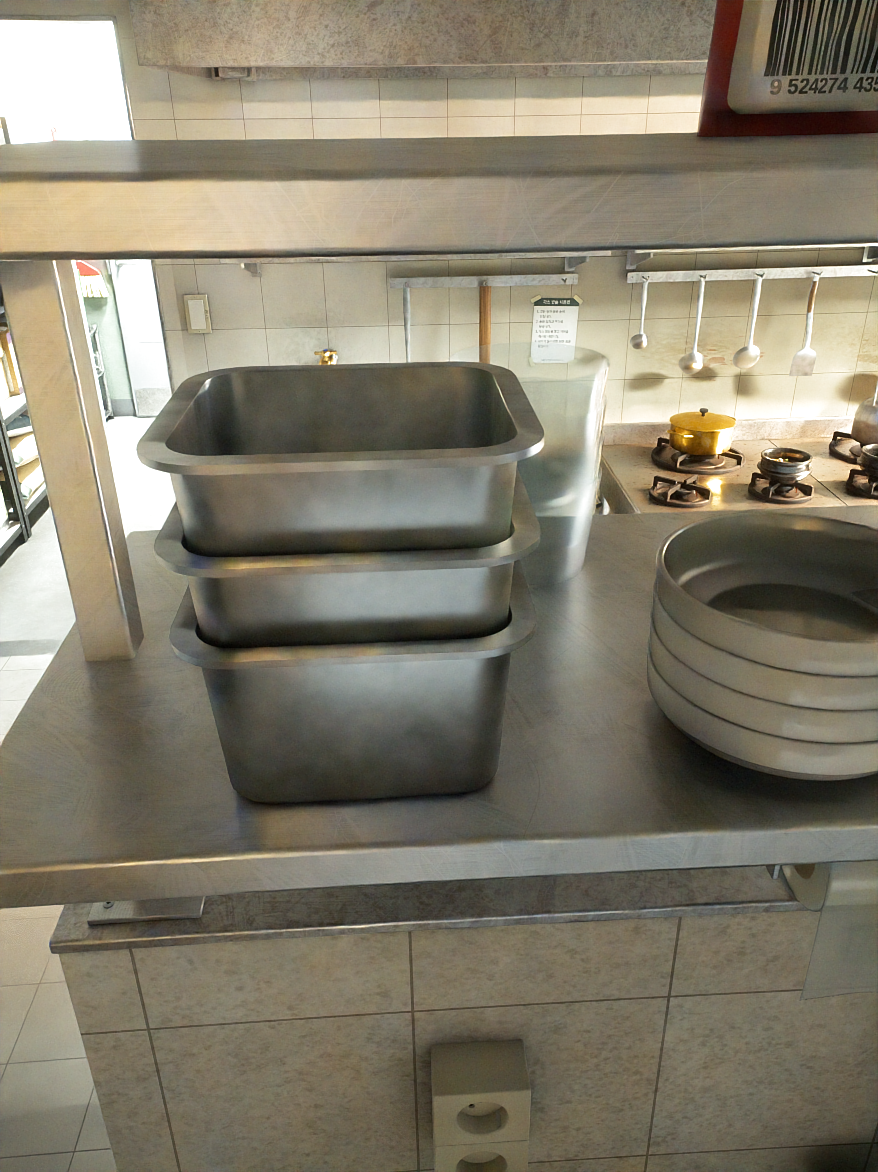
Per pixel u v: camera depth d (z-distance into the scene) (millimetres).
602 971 698
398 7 1869
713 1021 731
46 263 486
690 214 319
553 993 706
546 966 692
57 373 512
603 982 703
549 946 682
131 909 663
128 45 2596
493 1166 746
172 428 408
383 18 1876
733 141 486
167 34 1867
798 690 438
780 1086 773
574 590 678
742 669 448
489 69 2664
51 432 527
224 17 1860
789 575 551
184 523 400
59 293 494
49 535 4461
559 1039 730
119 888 445
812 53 534
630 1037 734
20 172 303
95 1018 686
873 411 2916
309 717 439
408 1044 722
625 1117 781
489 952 681
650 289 2986
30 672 3363
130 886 445
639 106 2742
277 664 409
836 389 3181
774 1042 747
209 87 2653
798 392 3177
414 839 447
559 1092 760
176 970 669
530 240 320
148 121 2683
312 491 385
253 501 386
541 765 496
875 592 527
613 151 404
